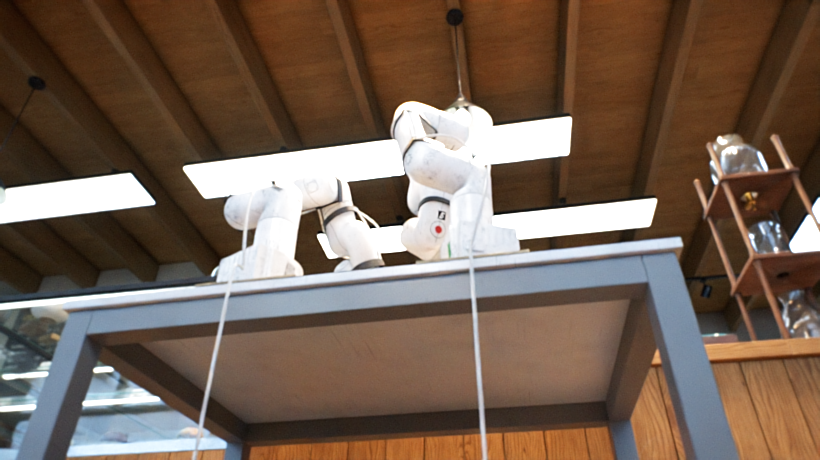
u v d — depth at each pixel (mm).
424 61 3552
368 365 1238
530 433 1531
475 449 1533
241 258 1057
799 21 3092
